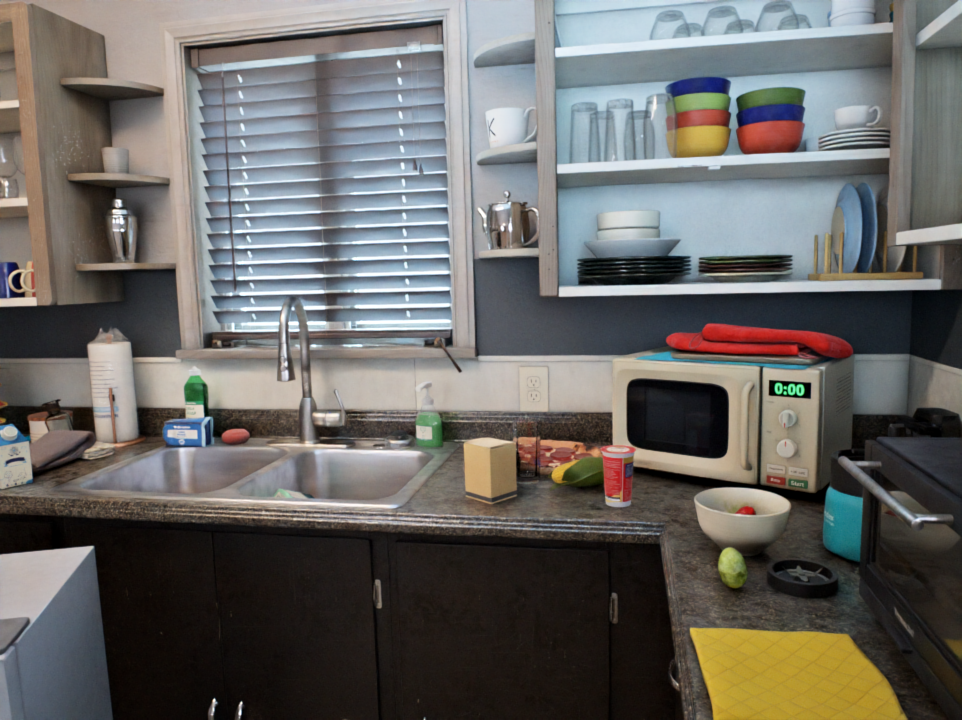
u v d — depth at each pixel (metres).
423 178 1.994
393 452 1.906
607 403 1.927
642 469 1.673
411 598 1.442
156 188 2.104
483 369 1.979
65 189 1.932
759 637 0.869
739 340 1.504
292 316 2.125
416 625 1.448
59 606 1.217
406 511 1.416
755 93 1.589
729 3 1.748
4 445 1.631
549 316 1.933
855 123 1.534
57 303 1.906
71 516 1.545
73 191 1.961
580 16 1.817
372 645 1.472
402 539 1.441
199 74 2.072
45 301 1.890
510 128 1.752
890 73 1.700
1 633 1.046
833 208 1.762
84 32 1.996
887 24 1.444
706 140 1.622
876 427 1.792
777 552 1.160
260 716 1.545
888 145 1.522
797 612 0.954
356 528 1.419
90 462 1.871
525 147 1.706
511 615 1.407
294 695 1.522
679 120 1.640
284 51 2.002
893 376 1.784
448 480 1.626
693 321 1.865
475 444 1.466
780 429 1.408
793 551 1.162
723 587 1.038
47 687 1.140
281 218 2.086
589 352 1.925
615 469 1.395
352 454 1.928
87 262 2.014
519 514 1.382
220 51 2.037
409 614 1.448
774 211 1.788
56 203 1.901
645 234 1.659
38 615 1.126
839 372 1.471
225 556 1.511
